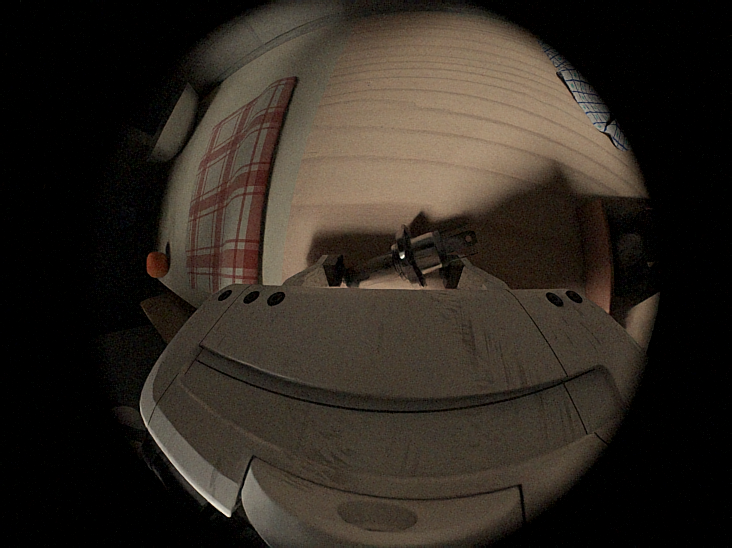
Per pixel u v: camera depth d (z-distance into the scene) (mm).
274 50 137
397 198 111
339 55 112
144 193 358
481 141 92
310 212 127
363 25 98
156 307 190
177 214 201
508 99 79
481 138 92
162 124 160
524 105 75
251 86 148
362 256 119
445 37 80
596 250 62
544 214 85
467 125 93
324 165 122
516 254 94
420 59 93
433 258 76
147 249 908
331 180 121
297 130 128
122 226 502
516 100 77
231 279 127
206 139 176
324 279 98
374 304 51
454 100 92
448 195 103
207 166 159
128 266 716
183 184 196
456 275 86
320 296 56
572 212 77
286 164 132
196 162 182
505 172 90
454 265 83
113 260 552
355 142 115
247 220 129
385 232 114
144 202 416
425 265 80
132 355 423
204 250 161
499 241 96
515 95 76
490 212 96
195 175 181
